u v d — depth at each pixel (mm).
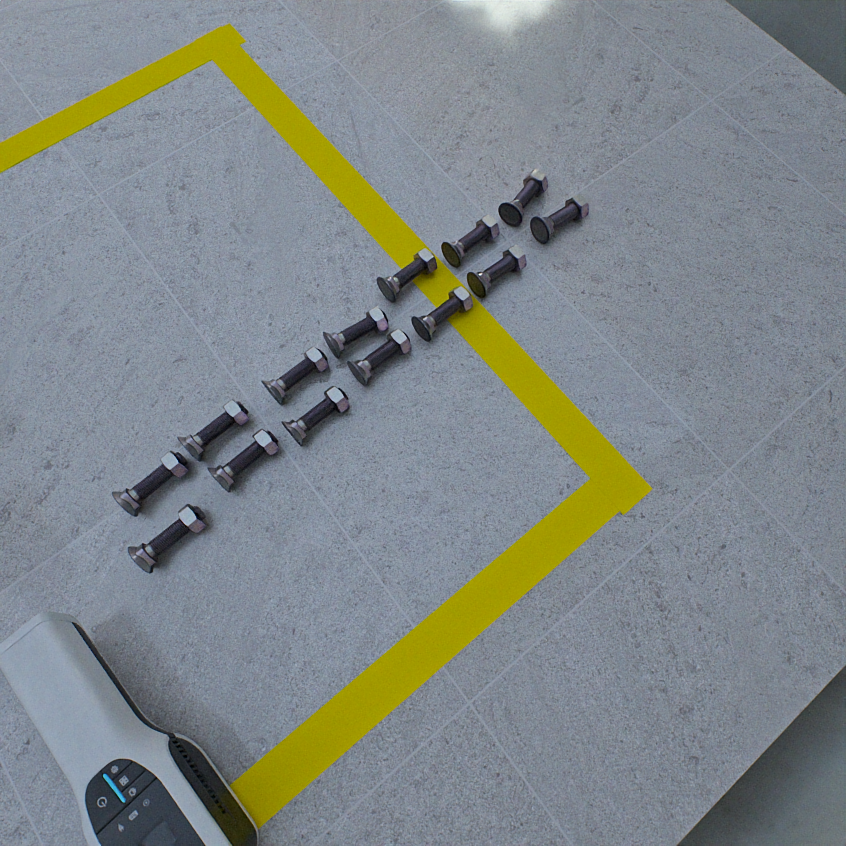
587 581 431
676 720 403
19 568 427
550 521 444
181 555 432
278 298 500
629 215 533
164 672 407
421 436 464
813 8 1174
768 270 517
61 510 441
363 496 448
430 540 438
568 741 398
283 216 526
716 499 452
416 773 390
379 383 477
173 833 331
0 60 579
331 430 464
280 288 503
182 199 530
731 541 442
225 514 442
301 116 562
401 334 467
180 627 416
